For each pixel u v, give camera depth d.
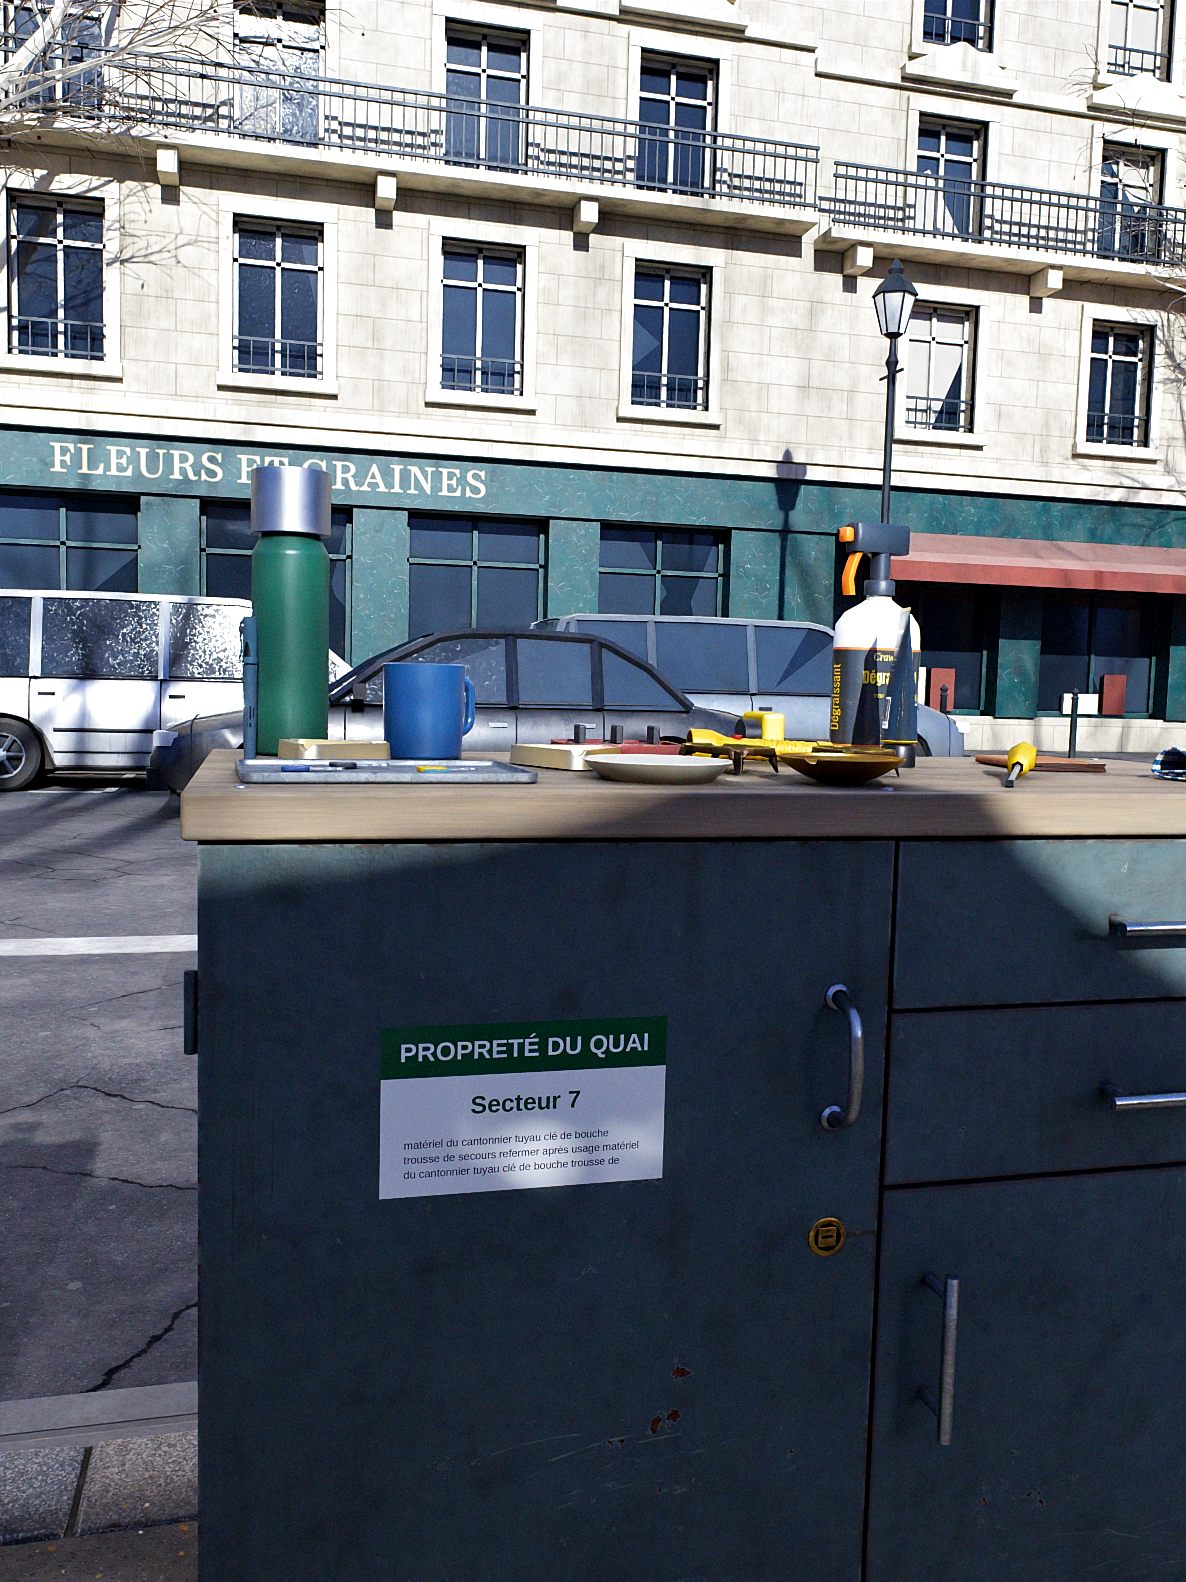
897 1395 1.075
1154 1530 1.155
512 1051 0.964
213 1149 0.916
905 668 1.312
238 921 0.906
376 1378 0.961
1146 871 1.091
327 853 0.917
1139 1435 1.141
